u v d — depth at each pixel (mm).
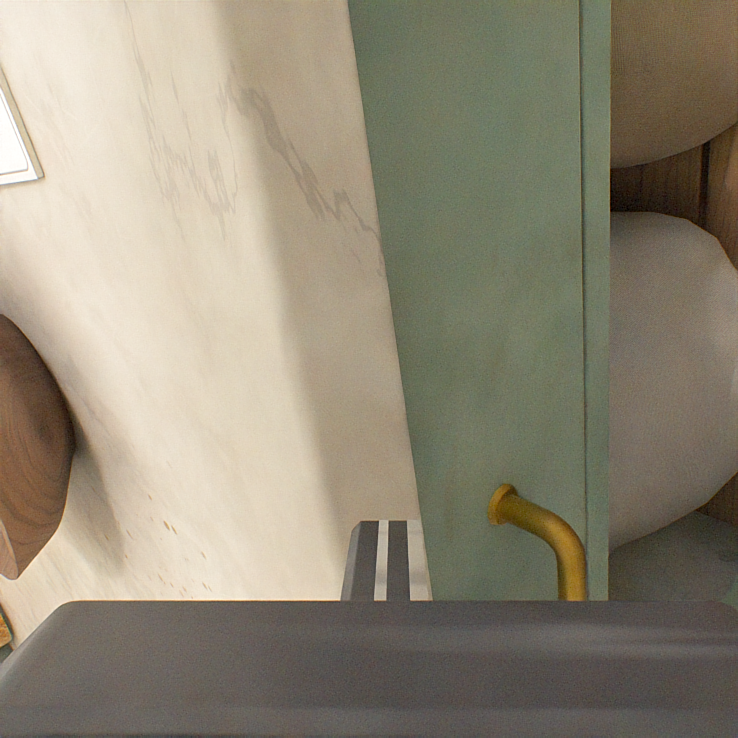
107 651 95
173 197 179
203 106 155
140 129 177
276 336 174
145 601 106
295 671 91
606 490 381
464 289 258
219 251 175
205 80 151
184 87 157
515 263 274
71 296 256
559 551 288
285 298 169
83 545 405
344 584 139
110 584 400
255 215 160
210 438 225
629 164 651
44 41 192
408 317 241
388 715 84
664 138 599
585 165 295
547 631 98
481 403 282
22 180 236
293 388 179
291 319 171
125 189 195
